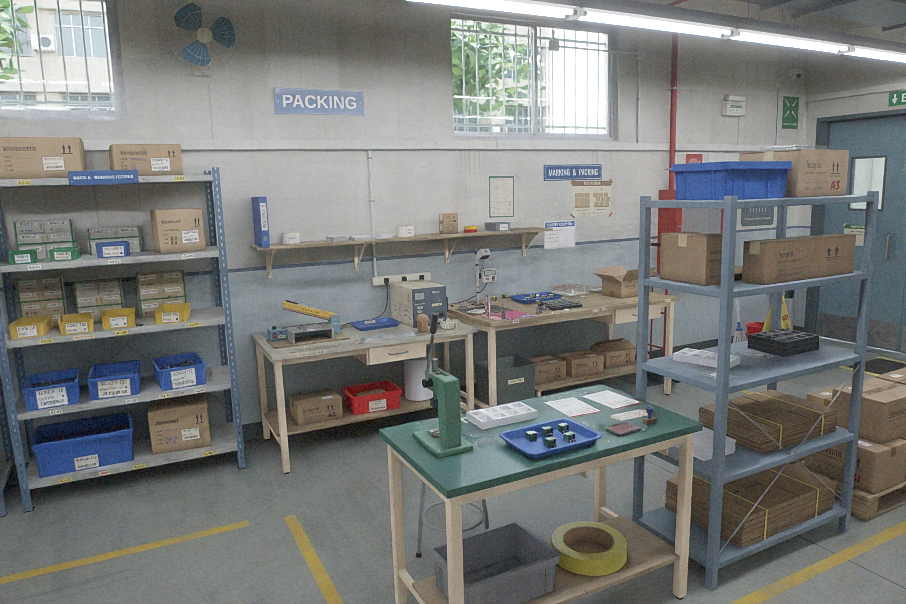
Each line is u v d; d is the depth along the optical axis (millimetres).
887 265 6073
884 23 4151
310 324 4159
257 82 4113
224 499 3553
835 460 3266
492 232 4745
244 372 4340
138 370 3692
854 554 2824
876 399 3177
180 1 3844
